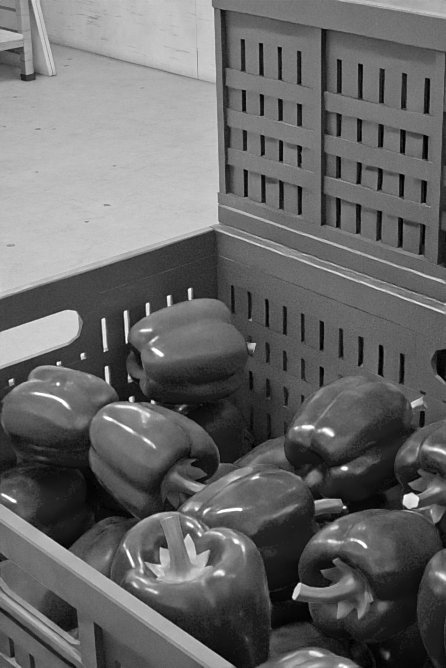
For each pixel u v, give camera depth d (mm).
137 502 933
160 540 775
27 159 4780
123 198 4360
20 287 1062
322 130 1059
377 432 946
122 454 934
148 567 758
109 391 1018
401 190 1023
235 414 1141
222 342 1095
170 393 1099
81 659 731
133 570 753
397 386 1056
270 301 1144
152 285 1143
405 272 1031
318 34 1030
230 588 733
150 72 5913
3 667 817
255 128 1119
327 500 905
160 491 936
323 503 901
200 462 952
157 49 5927
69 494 1042
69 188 4469
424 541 815
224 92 1134
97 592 691
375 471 941
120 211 4245
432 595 761
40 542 730
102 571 955
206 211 4222
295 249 1120
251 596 740
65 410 999
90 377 1022
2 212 4267
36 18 5769
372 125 1022
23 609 776
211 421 1126
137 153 4809
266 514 848
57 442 1001
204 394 1109
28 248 3967
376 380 1072
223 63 1124
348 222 1072
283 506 852
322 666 698
